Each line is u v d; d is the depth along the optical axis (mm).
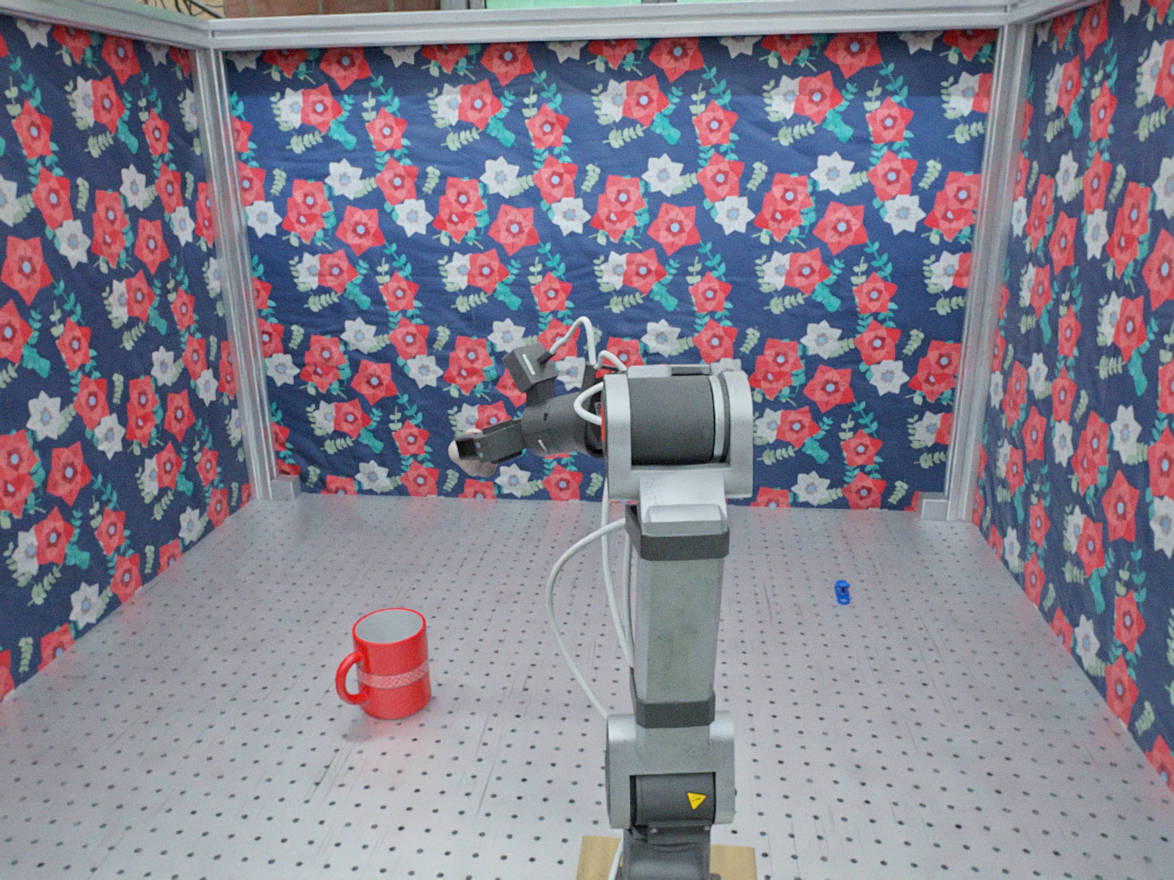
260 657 1088
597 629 1140
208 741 933
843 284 1387
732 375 568
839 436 1463
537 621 1162
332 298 1488
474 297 1460
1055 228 1135
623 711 973
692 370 588
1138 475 914
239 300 1467
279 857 778
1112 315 978
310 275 1480
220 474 1475
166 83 1297
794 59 1295
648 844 651
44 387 1063
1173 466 849
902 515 1473
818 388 1442
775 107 1318
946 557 1321
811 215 1360
